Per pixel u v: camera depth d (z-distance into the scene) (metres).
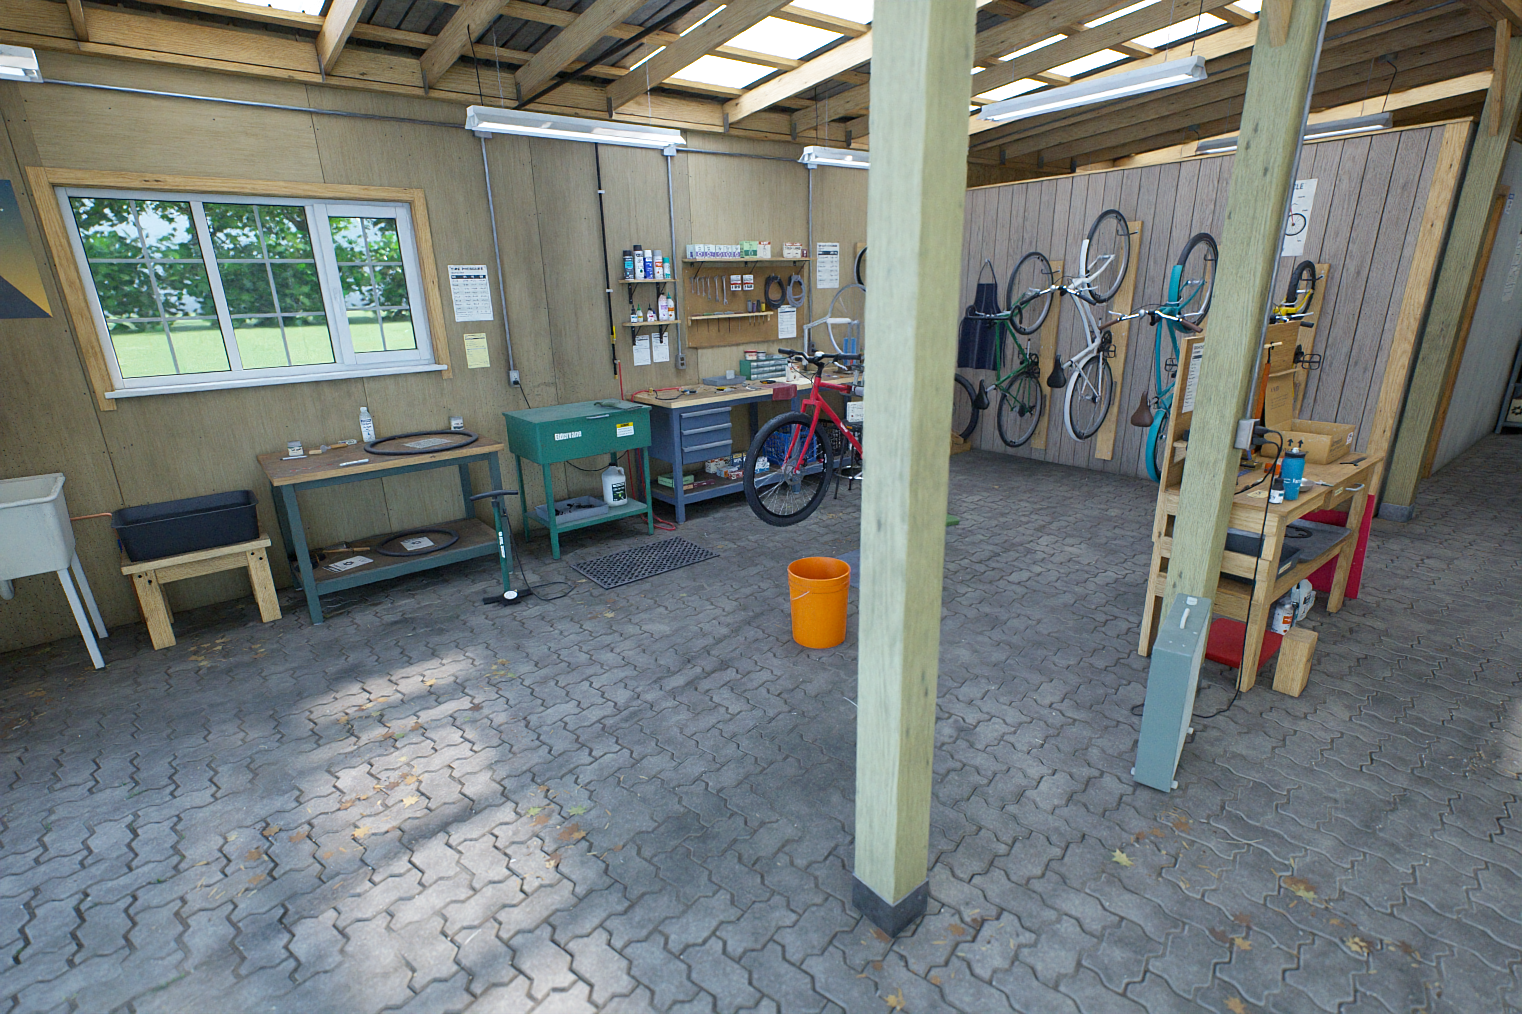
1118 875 2.155
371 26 3.812
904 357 1.522
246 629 3.883
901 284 1.489
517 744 2.840
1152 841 2.285
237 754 2.836
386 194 4.279
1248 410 2.682
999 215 6.712
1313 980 1.832
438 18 3.801
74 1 3.029
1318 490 3.029
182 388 3.883
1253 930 1.977
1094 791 2.500
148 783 2.688
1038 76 5.406
